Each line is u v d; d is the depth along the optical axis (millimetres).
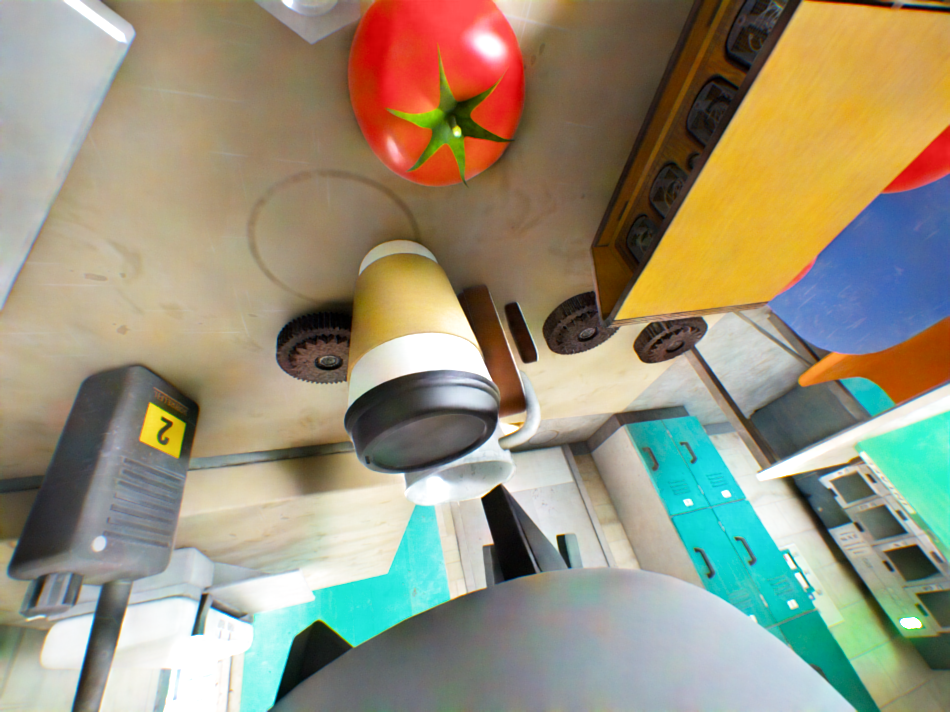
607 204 218
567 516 2482
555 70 158
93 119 136
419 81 110
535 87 161
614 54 158
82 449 199
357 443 146
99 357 221
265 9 124
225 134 149
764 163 123
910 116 122
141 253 178
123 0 115
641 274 153
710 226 141
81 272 179
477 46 108
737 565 2060
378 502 416
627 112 179
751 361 2393
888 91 113
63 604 170
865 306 355
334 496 371
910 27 99
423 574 1821
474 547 2235
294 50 134
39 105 120
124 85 131
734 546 2124
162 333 218
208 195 165
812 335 393
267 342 243
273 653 1530
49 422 254
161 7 118
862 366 1528
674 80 157
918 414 989
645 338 326
